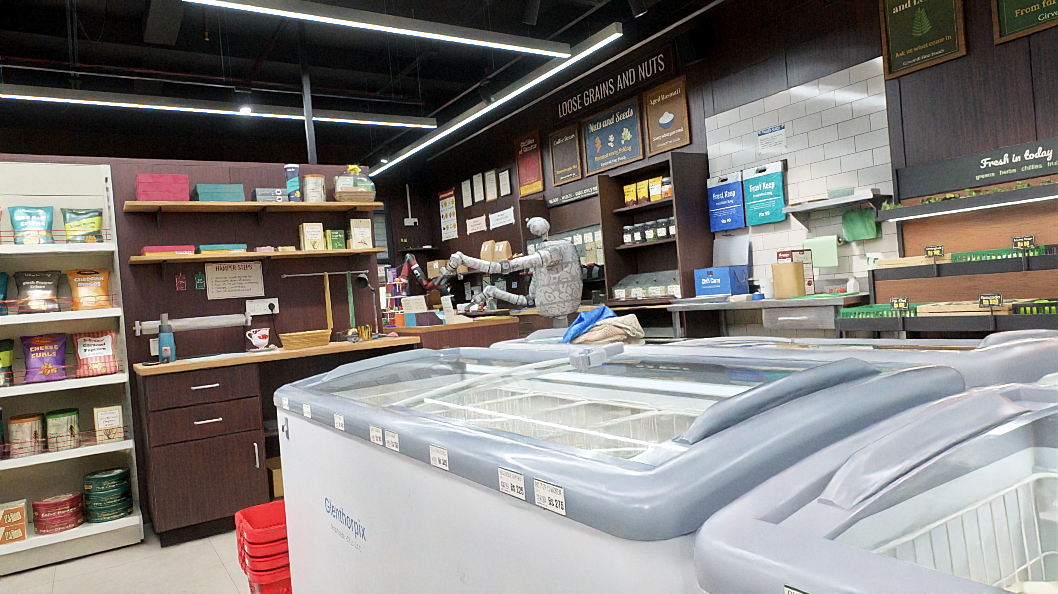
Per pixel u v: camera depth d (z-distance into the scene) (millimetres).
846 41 4009
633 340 2693
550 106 6520
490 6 6231
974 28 3449
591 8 4039
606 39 4241
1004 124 3368
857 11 3942
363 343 3713
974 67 3460
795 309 3802
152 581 2794
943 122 3598
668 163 5110
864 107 3946
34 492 3353
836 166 4115
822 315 3666
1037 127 3256
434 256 8947
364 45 6892
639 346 1788
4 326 3319
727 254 4765
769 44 4445
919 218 3703
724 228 4785
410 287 8728
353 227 4125
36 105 6706
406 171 8773
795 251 4009
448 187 8447
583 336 2060
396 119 5758
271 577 2045
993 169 3386
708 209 4936
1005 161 3341
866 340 1885
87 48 5898
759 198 4516
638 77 5454
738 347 1530
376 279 4374
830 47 4094
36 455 3101
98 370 3333
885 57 3804
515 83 5136
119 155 7060
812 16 4178
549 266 4277
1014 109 3329
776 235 4503
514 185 7163
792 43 4305
